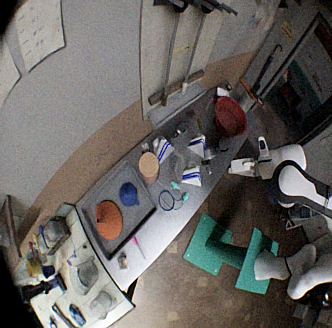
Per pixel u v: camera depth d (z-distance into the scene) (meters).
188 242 1.298
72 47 0.134
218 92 1.007
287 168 0.258
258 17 0.650
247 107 0.963
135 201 0.545
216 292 1.118
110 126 0.408
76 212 0.408
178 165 0.699
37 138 0.130
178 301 0.966
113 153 0.528
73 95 0.202
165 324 0.776
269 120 2.744
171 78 0.510
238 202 1.690
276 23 0.999
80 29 0.127
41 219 0.192
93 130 0.338
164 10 0.251
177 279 1.085
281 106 3.387
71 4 0.074
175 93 0.624
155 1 0.210
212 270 1.222
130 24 0.224
